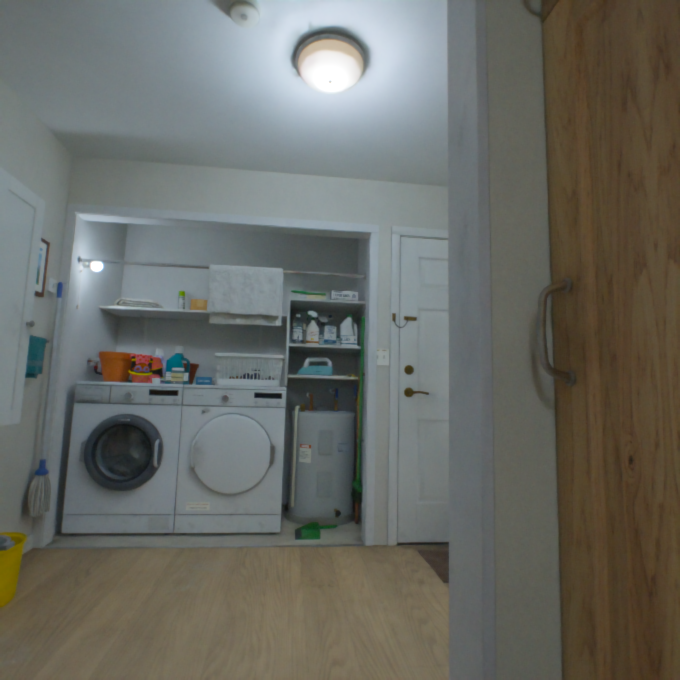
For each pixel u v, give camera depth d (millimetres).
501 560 570
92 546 2507
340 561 2408
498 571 567
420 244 2955
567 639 550
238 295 2807
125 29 1761
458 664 627
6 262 1954
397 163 2741
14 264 2012
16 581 1889
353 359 3789
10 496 2260
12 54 1908
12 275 2001
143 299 3644
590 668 507
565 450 572
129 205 2758
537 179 642
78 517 2682
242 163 2794
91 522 2687
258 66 1947
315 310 3708
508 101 652
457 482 660
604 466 511
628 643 456
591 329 536
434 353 2878
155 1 1628
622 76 497
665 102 437
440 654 1566
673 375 416
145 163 2801
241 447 2794
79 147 2653
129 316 3584
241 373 3313
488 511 575
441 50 1826
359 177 2934
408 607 1908
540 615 567
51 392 2481
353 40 1774
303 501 3101
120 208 2736
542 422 598
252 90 2106
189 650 1546
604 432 513
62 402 2639
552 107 633
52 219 2550
